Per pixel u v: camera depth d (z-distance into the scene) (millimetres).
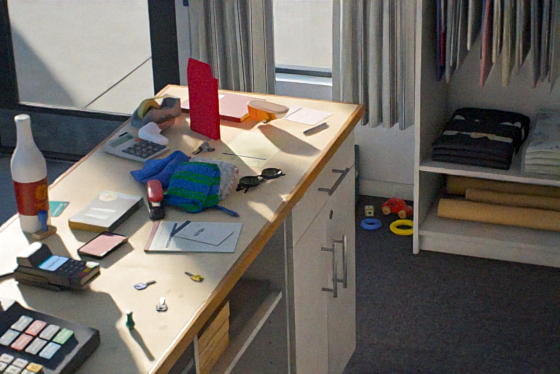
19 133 3094
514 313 4584
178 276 2968
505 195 5040
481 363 4305
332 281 3858
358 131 5370
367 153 5398
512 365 4289
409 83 5110
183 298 2878
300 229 3498
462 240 4956
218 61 5292
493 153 4765
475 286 4761
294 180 3414
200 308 2837
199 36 5242
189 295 2889
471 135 4879
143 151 3569
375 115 5172
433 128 5006
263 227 3177
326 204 3705
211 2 5193
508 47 4604
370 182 5437
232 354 3230
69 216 3257
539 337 4439
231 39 5236
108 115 5746
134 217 3243
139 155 3547
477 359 4327
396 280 4816
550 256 4866
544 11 4520
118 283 2945
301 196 3401
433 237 4990
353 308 4126
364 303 4672
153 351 2686
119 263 3030
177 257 3049
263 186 3386
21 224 3181
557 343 4403
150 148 3587
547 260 4877
